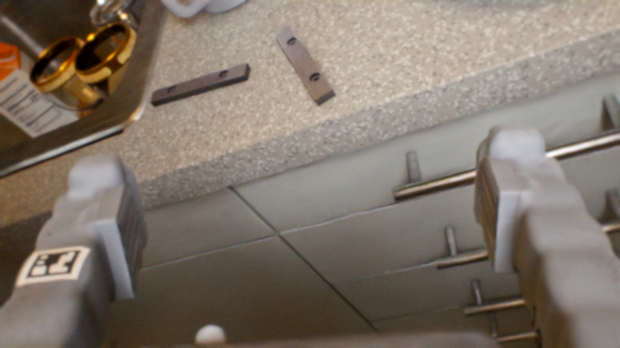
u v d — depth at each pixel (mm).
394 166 479
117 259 142
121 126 482
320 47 420
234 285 677
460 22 366
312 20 445
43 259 123
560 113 424
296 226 561
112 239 140
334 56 406
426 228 566
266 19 477
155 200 450
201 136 425
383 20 404
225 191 509
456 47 355
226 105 433
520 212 135
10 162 536
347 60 397
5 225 483
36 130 728
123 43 590
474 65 339
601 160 473
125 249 145
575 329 90
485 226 162
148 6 596
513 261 142
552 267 107
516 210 137
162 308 736
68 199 156
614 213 498
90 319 118
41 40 898
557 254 110
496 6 360
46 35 894
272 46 450
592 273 102
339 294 706
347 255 613
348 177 492
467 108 362
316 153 400
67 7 853
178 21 549
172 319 769
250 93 427
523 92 349
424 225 561
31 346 96
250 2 506
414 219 551
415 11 394
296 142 390
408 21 391
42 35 893
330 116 372
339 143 391
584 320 90
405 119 370
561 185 140
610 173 488
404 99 355
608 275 101
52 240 134
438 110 363
